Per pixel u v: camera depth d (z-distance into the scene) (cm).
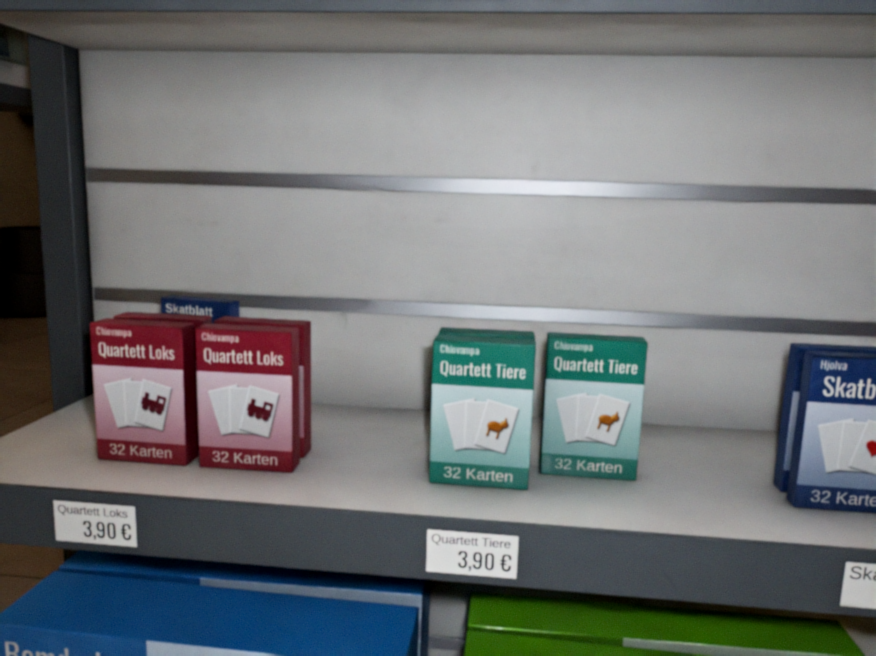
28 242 335.2
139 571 55.5
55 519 42.8
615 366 45.9
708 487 46.5
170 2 36.8
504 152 56.9
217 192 59.9
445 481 45.7
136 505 42.1
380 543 40.9
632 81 54.9
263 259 60.5
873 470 42.8
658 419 59.3
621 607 54.3
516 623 51.9
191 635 47.8
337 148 58.2
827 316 56.4
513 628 51.3
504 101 56.2
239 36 51.7
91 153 60.5
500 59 55.7
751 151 54.9
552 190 56.8
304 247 60.0
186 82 58.6
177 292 61.7
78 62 59.5
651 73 54.6
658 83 54.7
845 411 42.4
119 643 47.4
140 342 46.2
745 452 53.2
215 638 47.5
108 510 42.3
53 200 59.7
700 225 56.2
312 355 61.6
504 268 58.5
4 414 195.9
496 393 44.2
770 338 57.2
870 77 53.1
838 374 42.0
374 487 44.9
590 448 47.1
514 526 39.8
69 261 60.5
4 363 250.2
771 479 48.1
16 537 43.4
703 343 57.8
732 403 58.4
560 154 56.4
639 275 57.4
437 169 57.7
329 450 51.1
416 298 59.7
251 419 46.3
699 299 57.2
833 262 55.6
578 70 55.2
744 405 58.3
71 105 58.8
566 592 62.9
